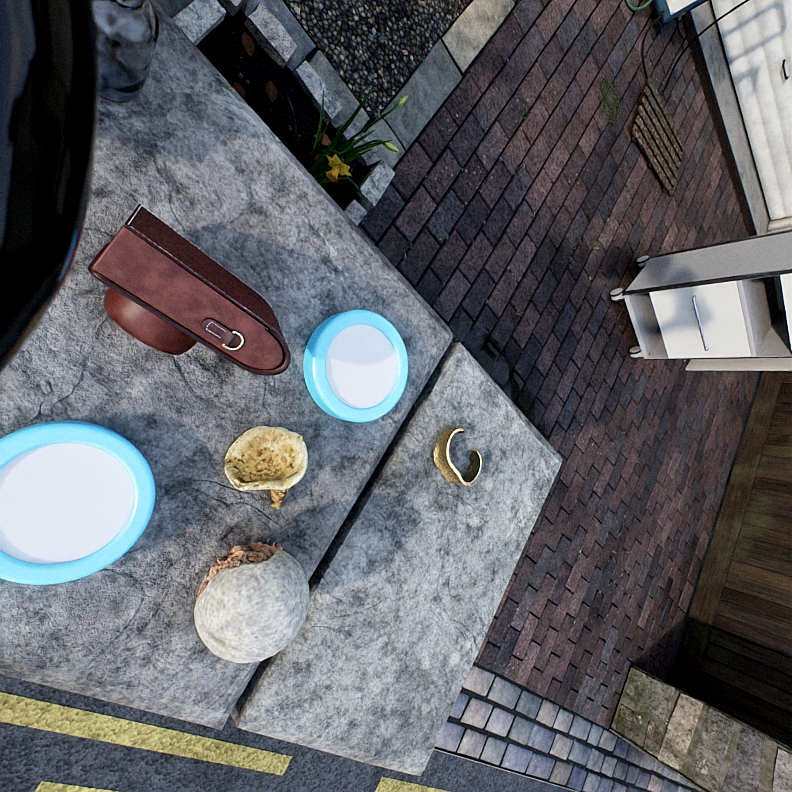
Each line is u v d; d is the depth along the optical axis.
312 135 1.289
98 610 0.309
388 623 0.458
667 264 2.351
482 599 0.542
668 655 3.170
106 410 0.306
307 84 1.246
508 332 1.966
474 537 0.526
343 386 0.394
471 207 1.791
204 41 1.105
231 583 0.301
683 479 3.147
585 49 2.180
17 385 0.278
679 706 2.572
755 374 3.918
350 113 1.452
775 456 3.546
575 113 2.166
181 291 0.259
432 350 0.473
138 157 0.308
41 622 0.291
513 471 0.563
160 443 0.326
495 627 2.029
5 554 0.264
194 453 0.340
